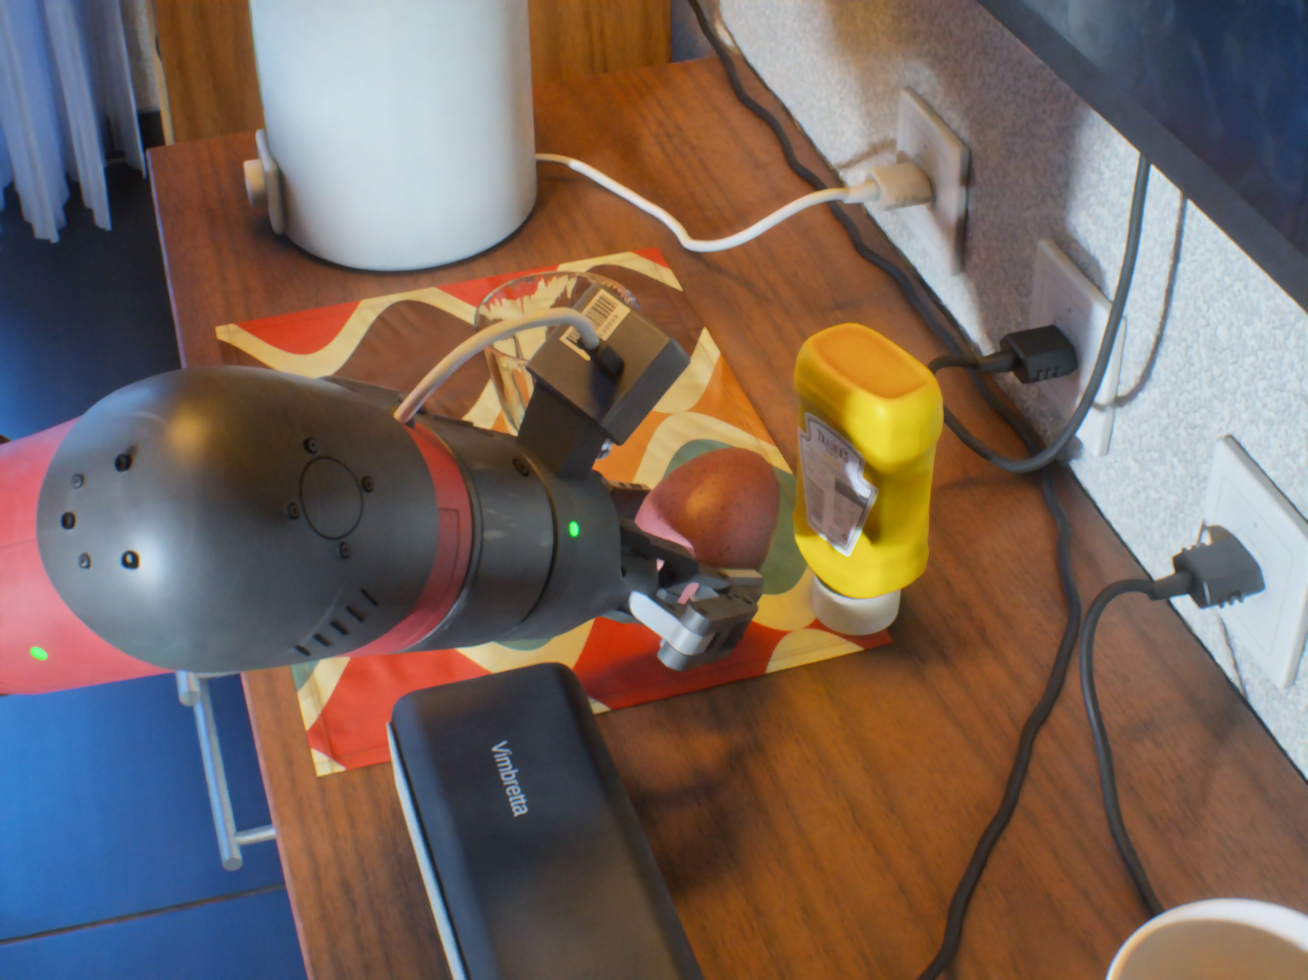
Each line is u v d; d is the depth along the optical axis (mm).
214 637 550
